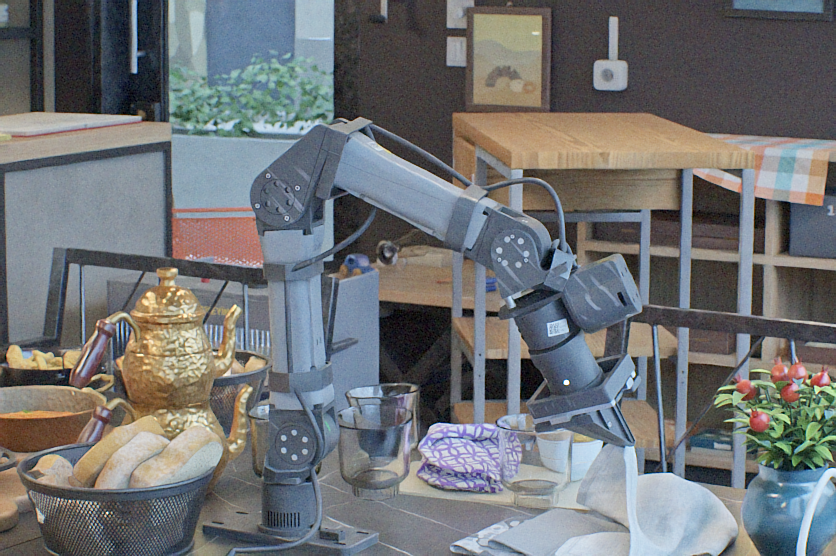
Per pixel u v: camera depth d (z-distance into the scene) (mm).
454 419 5083
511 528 2171
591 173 4645
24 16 6600
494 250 2067
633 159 4065
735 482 4192
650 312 3327
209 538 2196
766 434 2072
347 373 4082
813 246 5096
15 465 2304
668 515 2169
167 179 4524
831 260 5064
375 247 6079
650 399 5712
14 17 6621
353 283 4075
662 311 3315
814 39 5350
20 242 4102
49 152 4143
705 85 5515
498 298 5236
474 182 4631
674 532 2145
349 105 6056
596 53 5656
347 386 4086
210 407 2630
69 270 4254
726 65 5479
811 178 5030
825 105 5361
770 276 5135
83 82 6518
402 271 5677
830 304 5421
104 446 2096
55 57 6560
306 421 2150
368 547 2169
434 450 2417
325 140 2084
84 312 3930
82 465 2097
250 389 2452
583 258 5378
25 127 4236
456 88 5879
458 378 5130
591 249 5361
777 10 5359
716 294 5575
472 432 2449
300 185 2098
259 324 3876
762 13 5380
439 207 2085
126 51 6582
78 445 2238
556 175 4637
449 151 5917
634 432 4823
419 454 2583
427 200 2086
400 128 5984
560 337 2083
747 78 5455
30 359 2889
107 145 4317
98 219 4330
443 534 2221
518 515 2243
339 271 5824
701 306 5601
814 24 5344
